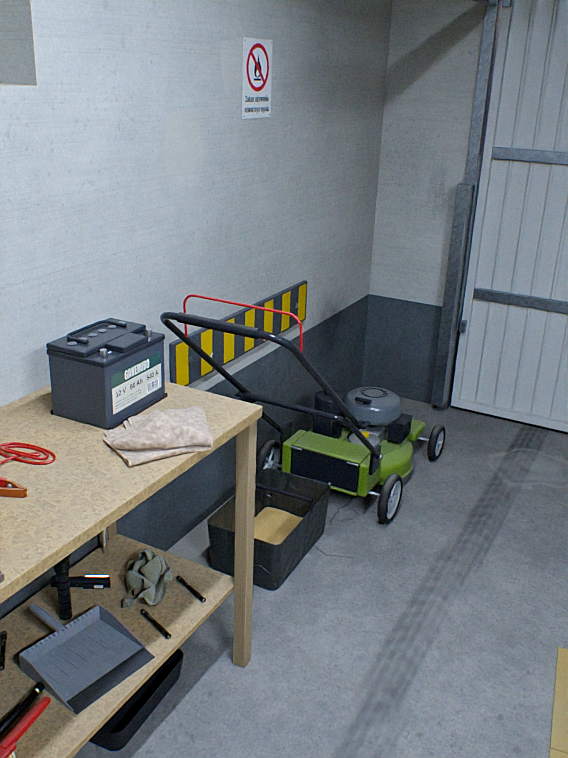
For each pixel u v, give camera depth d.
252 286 2.966
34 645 1.874
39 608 1.982
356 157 3.588
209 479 2.983
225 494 3.127
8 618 2.031
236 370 2.993
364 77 3.480
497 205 3.682
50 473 1.633
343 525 3.008
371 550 2.858
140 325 1.977
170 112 2.299
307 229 3.288
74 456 1.707
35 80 1.829
